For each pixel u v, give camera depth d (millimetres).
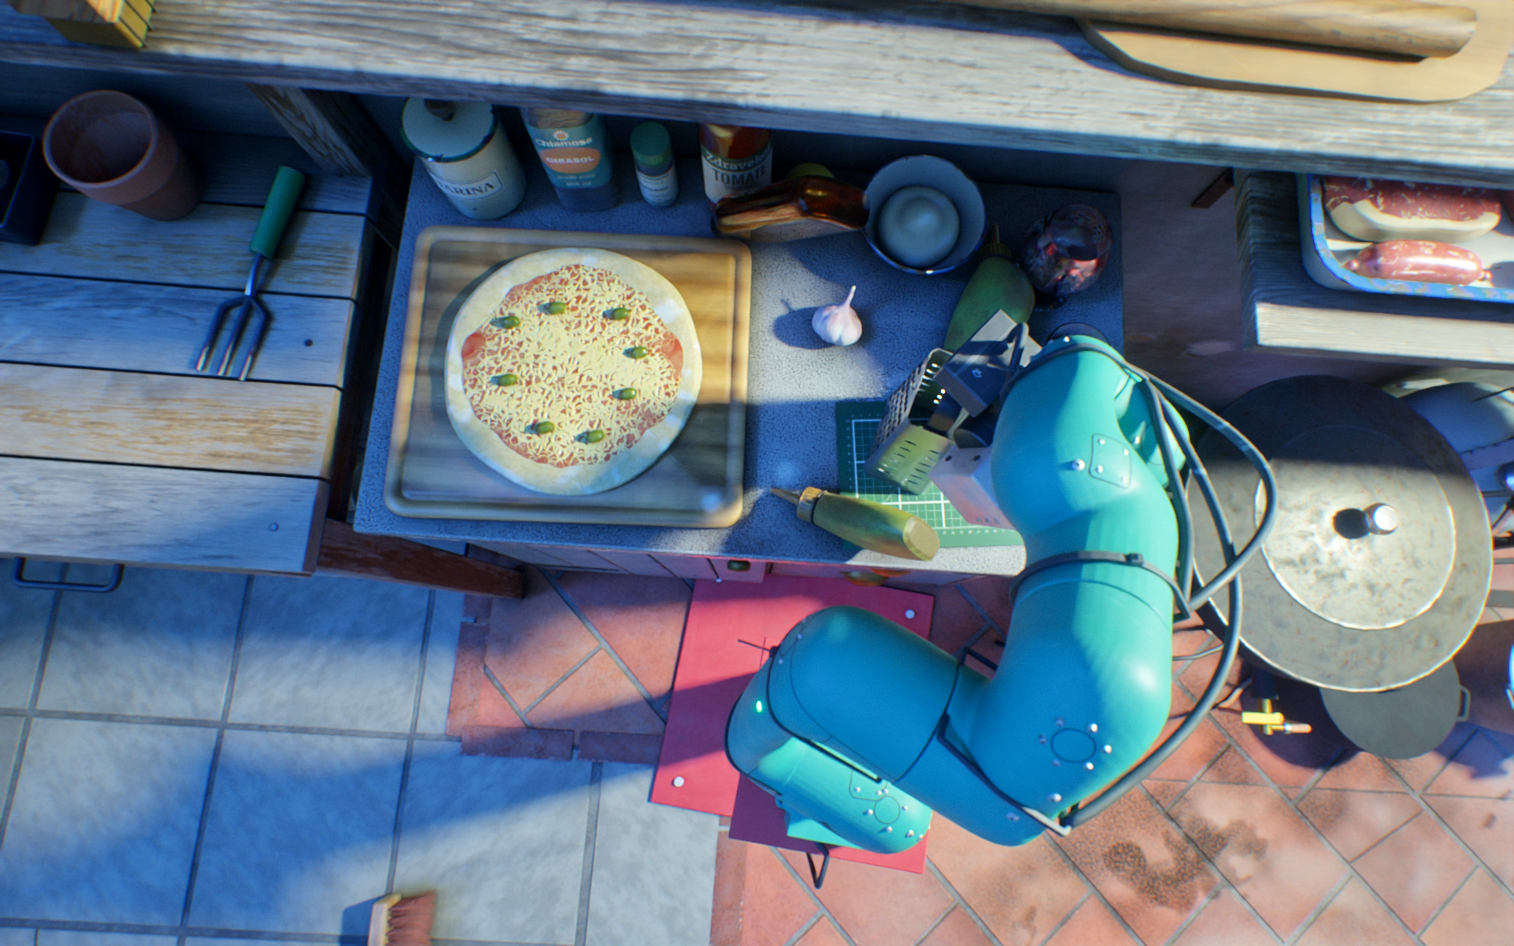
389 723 1631
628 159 959
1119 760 351
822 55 426
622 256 898
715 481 865
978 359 576
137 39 402
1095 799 392
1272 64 429
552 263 891
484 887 1580
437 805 1605
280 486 873
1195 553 1096
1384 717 1523
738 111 426
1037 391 476
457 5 422
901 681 404
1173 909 1631
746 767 568
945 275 949
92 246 917
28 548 848
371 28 417
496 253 904
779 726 440
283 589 1674
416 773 1615
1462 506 1106
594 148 830
